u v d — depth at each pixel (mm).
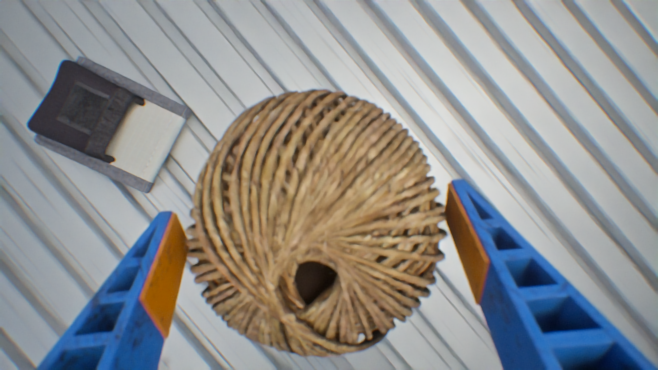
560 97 315
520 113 312
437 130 305
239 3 298
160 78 302
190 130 291
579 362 90
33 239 278
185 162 289
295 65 299
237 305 124
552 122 313
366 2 316
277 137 114
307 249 112
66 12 288
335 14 303
